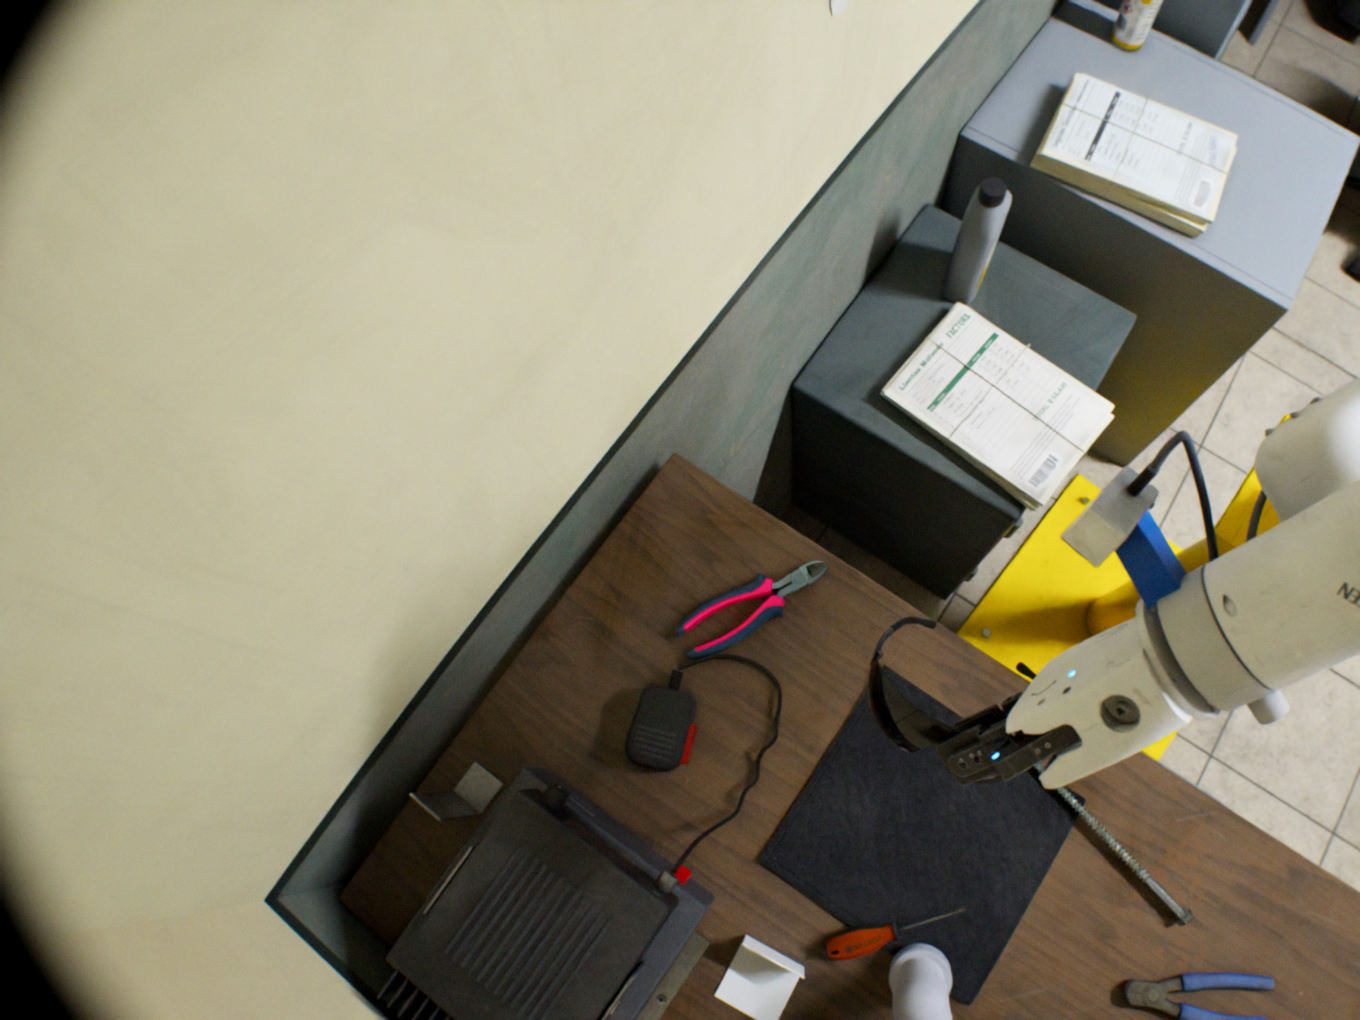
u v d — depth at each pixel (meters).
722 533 0.876
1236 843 0.759
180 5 0.251
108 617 0.368
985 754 0.487
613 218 0.588
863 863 0.757
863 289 1.310
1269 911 0.735
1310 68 2.321
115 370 0.309
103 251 0.278
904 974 0.675
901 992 0.648
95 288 0.283
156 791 0.462
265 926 0.623
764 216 0.823
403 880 0.755
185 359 0.339
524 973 0.609
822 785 0.782
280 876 0.664
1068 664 0.459
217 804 0.529
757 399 1.151
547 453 0.697
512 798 0.658
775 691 0.817
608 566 0.864
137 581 0.375
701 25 0.544
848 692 0.816
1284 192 1.269
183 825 0.504
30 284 0.256
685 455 1.012
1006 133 1.308
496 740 0.802
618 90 0.509
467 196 0.446
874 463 1.317
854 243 1.147
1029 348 1.269
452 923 0.622
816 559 0.865
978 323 1.250
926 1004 0.631
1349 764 1.618
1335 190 1.272
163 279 0.309
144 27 0.244
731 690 0.818
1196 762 1.630
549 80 0.449
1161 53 1.379
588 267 0.595
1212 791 1.609
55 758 0.372
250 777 0.551
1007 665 1.694
